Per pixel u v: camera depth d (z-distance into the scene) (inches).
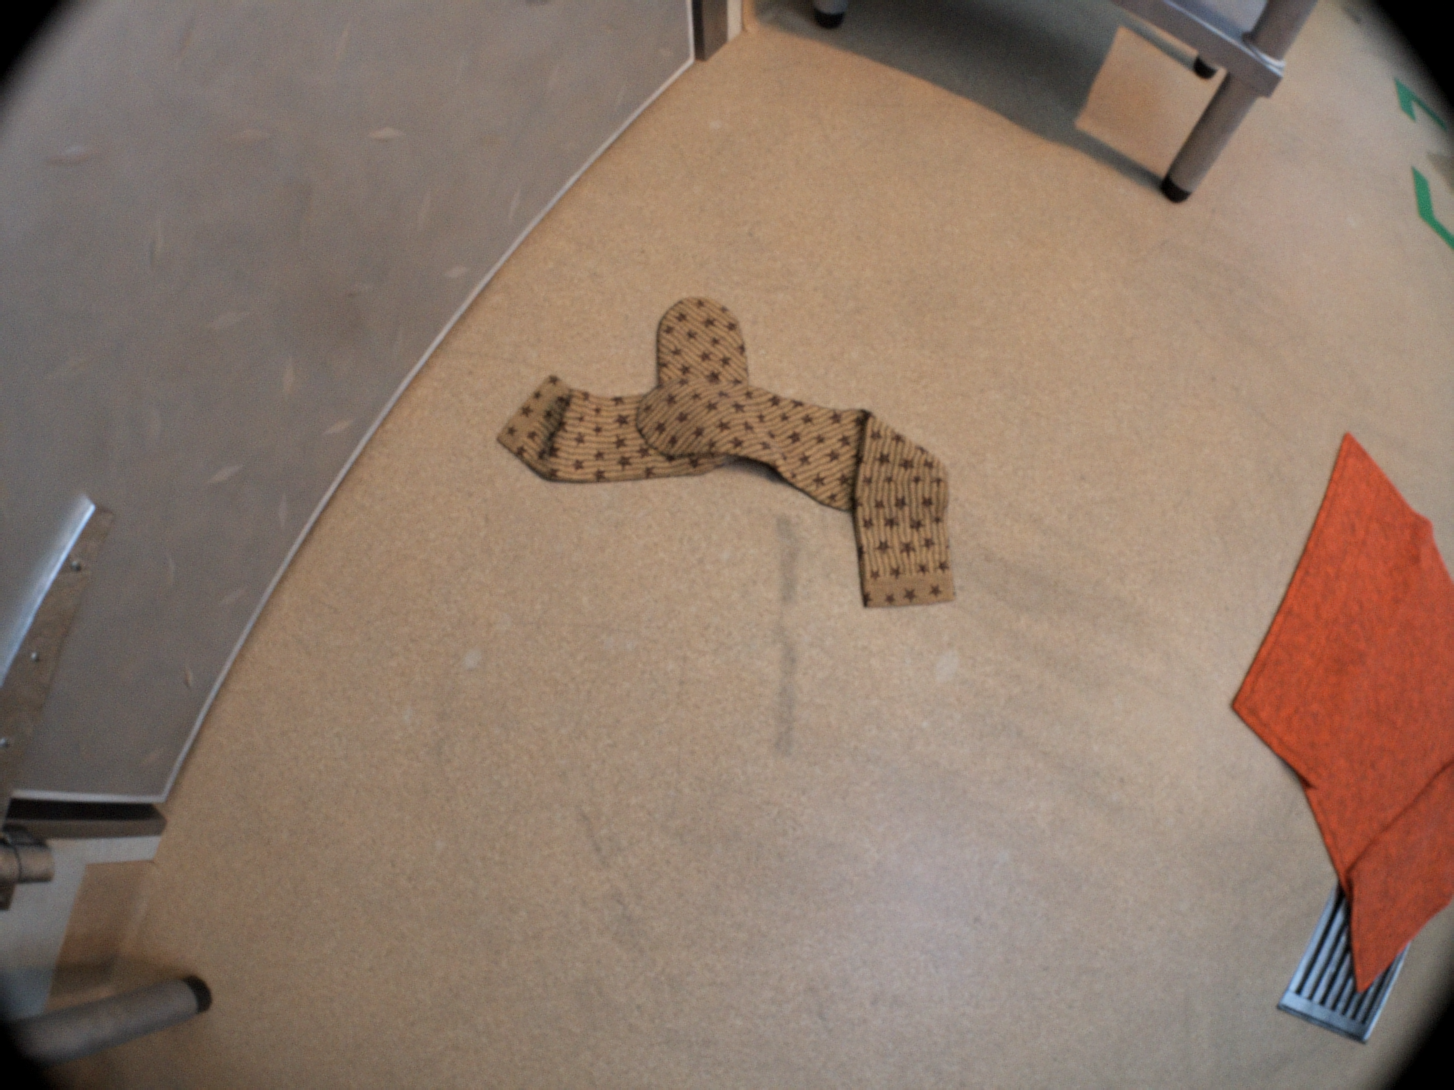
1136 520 24.05
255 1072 19.39
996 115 28.89
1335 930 19.77
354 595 23.89
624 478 24.54
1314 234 27.71
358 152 16.60
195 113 11.30
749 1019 20.35
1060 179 27.91
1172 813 21.48
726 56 29.89
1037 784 21.97
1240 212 27.82
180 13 9.23
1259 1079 18.36
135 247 11.88
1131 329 25.98
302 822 21.95
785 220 27.23
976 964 20.57
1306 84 31.33
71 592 13.92
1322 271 27.10
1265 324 26.18
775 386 25.43
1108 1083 19.06
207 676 21.37
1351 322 26.38
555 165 25.14
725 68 29.65
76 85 8.11
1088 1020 19.79
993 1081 19.42
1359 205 28.55
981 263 26.69
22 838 13.66
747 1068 19.90
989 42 30.38
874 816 21.90
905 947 20.82
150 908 20.90
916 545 23.75
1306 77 31.57
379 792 22.24
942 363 25.59
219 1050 19.53
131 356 13.33
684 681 23.05
